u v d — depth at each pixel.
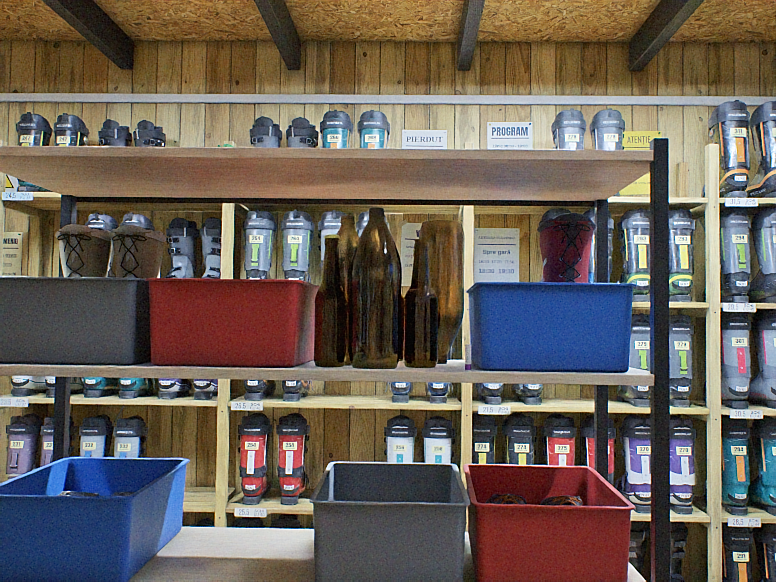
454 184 1.491
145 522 1.372
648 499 3.093
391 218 3.553
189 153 1.277
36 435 3.253
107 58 3.626
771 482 3.085
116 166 1.359
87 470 1.637
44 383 3.345
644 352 3.129
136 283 1.311
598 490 1.493
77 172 1.419
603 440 1.620
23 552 1.282
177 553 1.464
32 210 3.473
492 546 1.264
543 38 3.528
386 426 3.507
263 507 3.111
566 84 3.561
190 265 3.402
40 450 3.544
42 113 3.622
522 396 3.216
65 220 1.675
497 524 1.264
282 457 3.176
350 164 1.316
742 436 3.107
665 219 1.248
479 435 3.134
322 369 1.263
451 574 1.265
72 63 3.630
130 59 3.583
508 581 1.262
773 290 3.112
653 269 1.248
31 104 3.625
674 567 3.235
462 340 3.107
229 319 1.292
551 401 3.298
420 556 1.266
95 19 3.189
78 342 1.299
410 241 3.543
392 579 1.266
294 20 3.356
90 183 1.532
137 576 1.330
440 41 3.582
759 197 3.244
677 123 3.538
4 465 3.545
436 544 1.266
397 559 1.266
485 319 1.284
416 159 1.269
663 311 1.241
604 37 3.507
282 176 1.432
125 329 1.299
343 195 1.636
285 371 1.254
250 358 1.290
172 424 3.542
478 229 3.537
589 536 1.256
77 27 3.104
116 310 1.299
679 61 3.552
